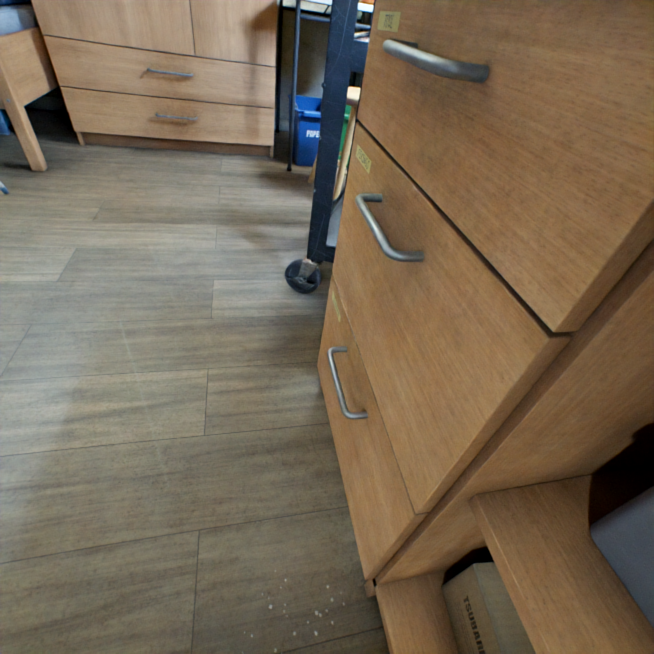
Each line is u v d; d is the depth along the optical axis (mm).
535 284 205
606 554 302
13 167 1582
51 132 1947
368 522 518
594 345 195
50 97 2174
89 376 844
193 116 1866
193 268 1210
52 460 694
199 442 761
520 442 268
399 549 456
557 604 275
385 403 438
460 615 497
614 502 344
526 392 235
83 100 1733
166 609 554
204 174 1801
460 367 281
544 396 225
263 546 634
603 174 164
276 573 607
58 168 1636
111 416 778
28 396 786
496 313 238
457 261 280
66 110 2228
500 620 428
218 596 574
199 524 646
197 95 1808
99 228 1315
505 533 309
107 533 617
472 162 256
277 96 2357
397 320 395
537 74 198
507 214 225
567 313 186
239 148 2061
